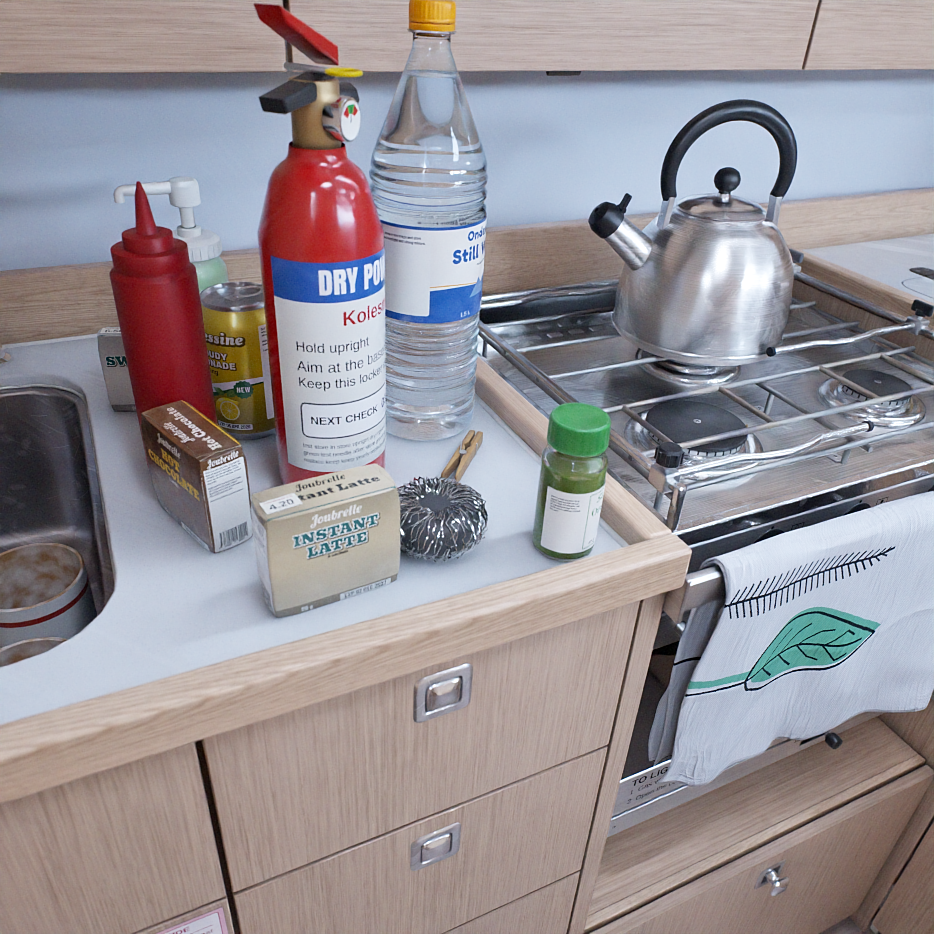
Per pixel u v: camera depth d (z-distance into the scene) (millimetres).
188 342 545
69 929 469
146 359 540
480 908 681
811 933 1179
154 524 549
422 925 652
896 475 718
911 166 1336
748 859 932
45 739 375
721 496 698
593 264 1029
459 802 582
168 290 519
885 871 1167
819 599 626
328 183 468
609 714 610
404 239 567
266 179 899
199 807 464
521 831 644
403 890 611
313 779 496
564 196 1077
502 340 822
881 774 1037
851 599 639
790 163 817
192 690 403
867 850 1087
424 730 520
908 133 1294
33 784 383
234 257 827
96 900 466
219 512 510
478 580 516
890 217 1227
